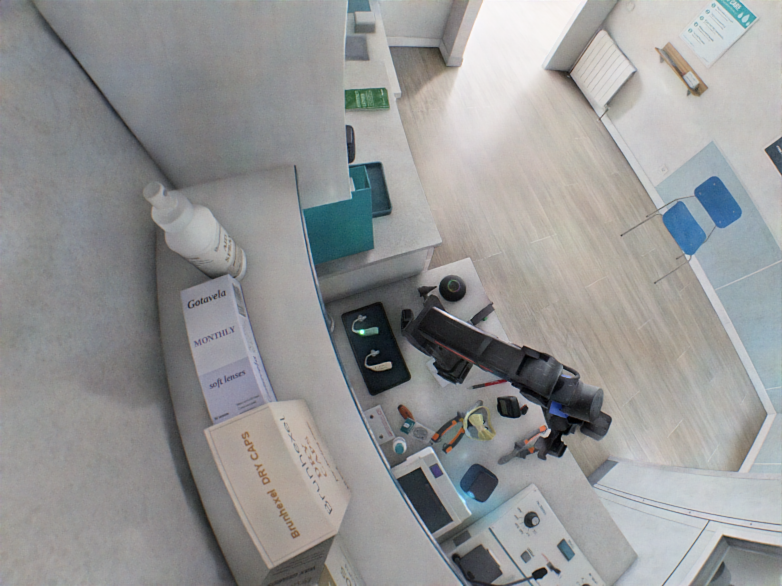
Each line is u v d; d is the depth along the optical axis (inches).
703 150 102.00
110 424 2.67
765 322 96.91
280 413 5.31
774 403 97.56
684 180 110.41
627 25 110.12
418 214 32.20
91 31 2.78
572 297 81.80
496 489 28.17
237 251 7.70
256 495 3.76
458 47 94.99
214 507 4.25
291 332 8.46
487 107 99.43
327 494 5.19
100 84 3.65
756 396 101.17
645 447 69.67
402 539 6.91
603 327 82.14
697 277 114.58
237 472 3.76
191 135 7.26
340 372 8.87
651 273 102.16
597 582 24.69
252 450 4.22
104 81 3.70
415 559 6.69
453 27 91.13
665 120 110.11
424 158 77.75
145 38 3.98
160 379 4.83
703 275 112.41
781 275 90.11
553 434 19.83
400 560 6.44
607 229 101.11
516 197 88.03
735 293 104.15
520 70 119.89
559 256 86.07
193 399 5.36
